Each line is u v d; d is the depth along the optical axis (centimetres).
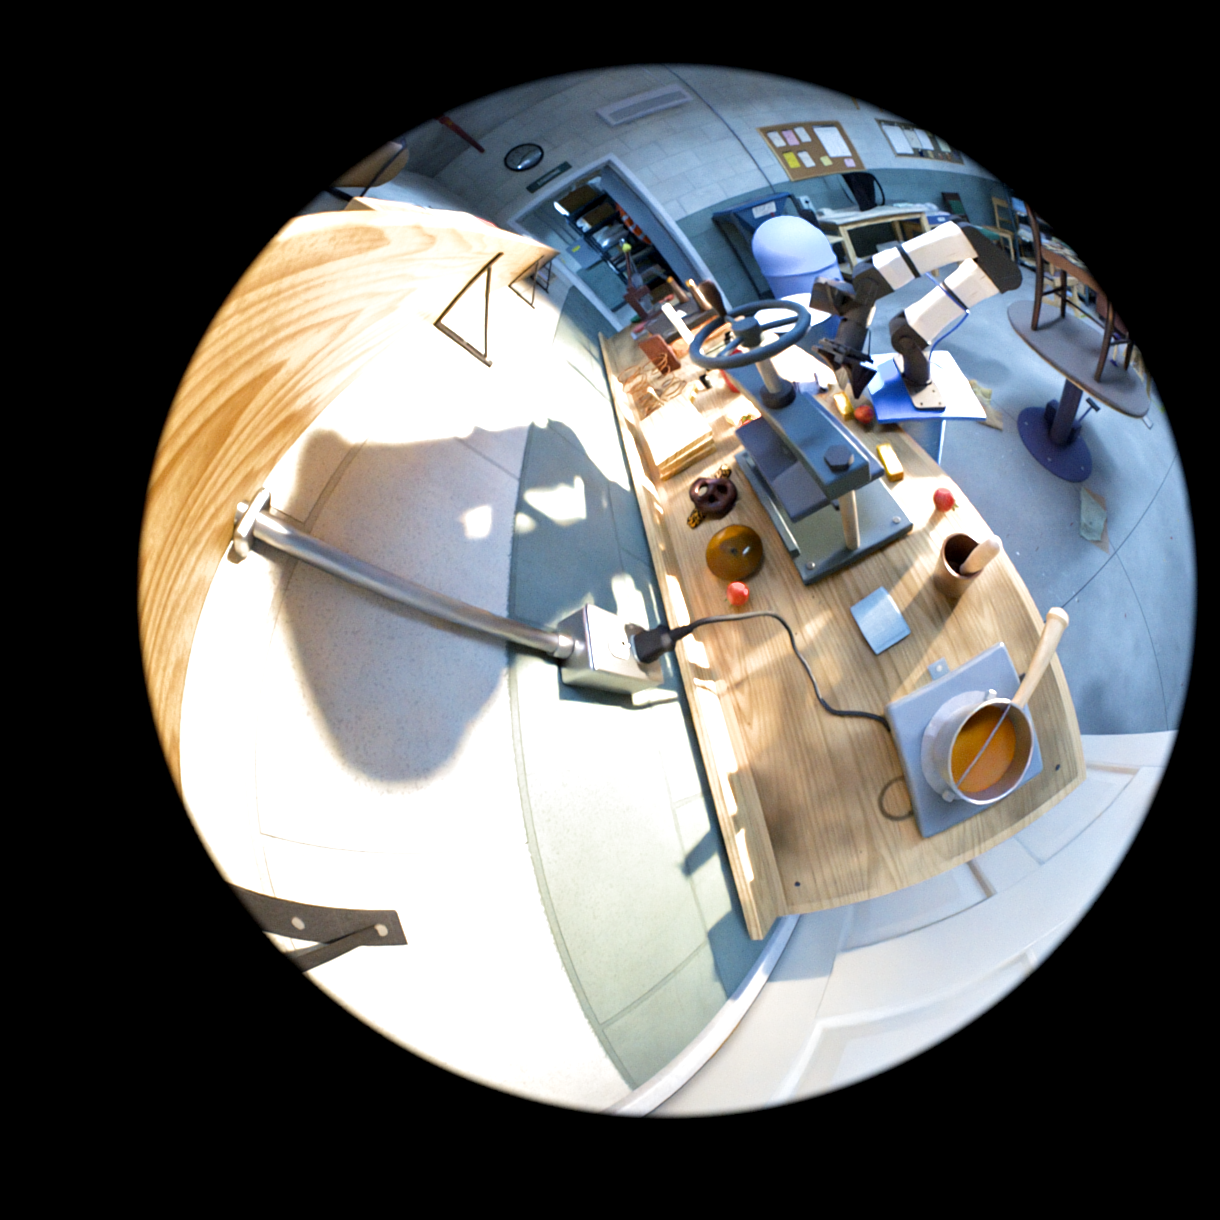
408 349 25.7
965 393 37.6
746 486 63.3
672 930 21.8
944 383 40.7
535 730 24.8
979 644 31.6
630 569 54.6
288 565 11.1
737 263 181.0
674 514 71.2
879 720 36.2
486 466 33.6
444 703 19.0
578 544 44.3
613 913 19.0
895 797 31.4
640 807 29.9
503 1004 6.4
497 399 40.8
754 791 42.7
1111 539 44.7
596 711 32.4
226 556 6.3
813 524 50.0
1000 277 11.8
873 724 37.3
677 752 40.9
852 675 41.5
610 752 31.0
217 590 5.4
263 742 6.1
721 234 155.1
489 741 20.6
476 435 33.8
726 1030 11.9
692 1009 14.2
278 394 6.1
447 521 25.9
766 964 25.0
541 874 17.1
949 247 14.2
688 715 48.3
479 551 28.2
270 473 9.7
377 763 12.5
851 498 34.1
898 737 29.8
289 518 11.5
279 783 6.0
